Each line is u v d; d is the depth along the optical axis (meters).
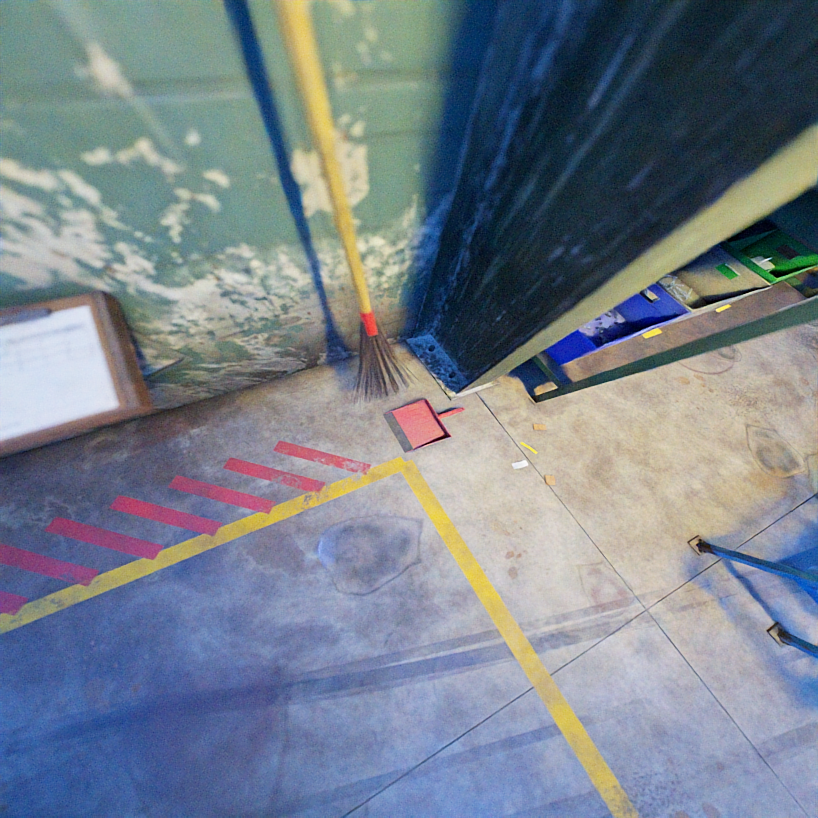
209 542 0.760
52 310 0.379
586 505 0.894
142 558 0.733
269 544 0.772
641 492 0.928
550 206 0.405
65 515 0.755
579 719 0.683
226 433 0.882
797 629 0.807
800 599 0.840
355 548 0.787
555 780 0.637
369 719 0.649
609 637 0.757
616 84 0.280
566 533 0.855
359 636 0.709
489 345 0.758
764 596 0.834
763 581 0.851
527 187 0.420
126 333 0.400
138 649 0.661
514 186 0.438
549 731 0.670
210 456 0.850
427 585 0.767
